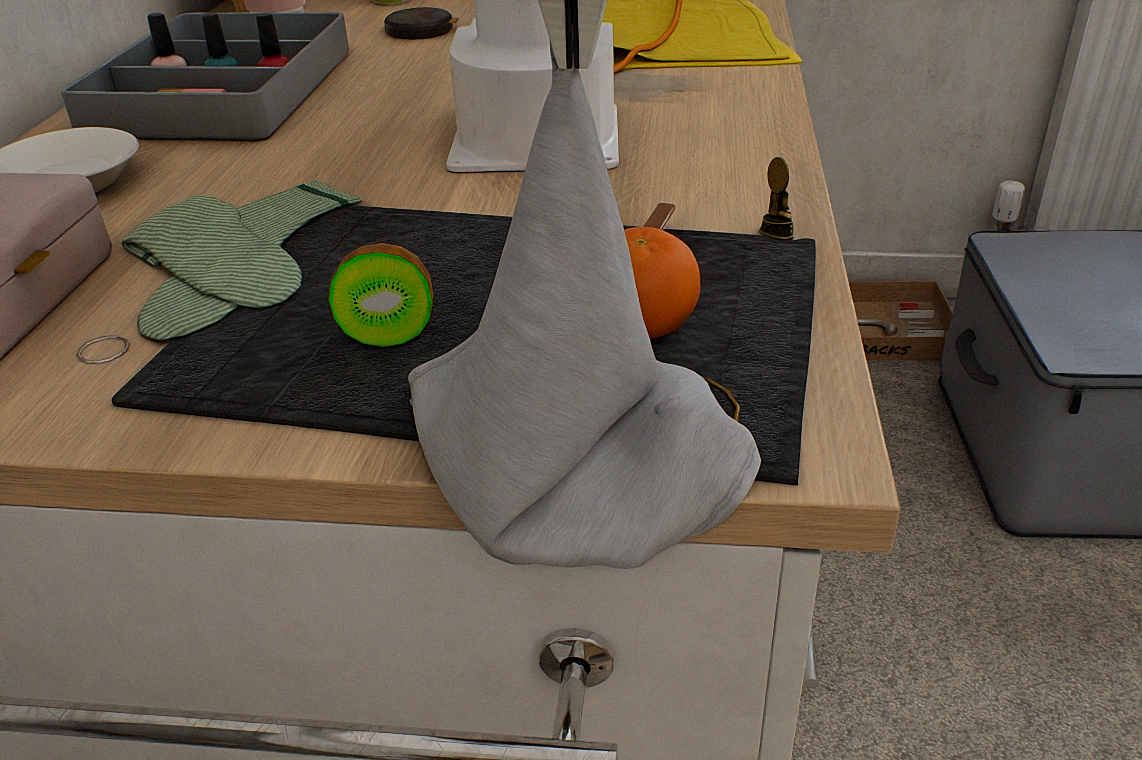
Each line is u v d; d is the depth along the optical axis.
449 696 0.547
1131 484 1.403
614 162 0.748
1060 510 1.438
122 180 0.764
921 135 1.869
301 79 0.885
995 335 1.503
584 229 0.404
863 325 1.958
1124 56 1.659
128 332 0.580
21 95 0.876
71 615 0.544
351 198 0.706
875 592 1.394
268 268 0.617
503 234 0.659
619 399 0.450
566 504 0.447
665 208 0.661
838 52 1.801
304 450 0.484
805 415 0.493
